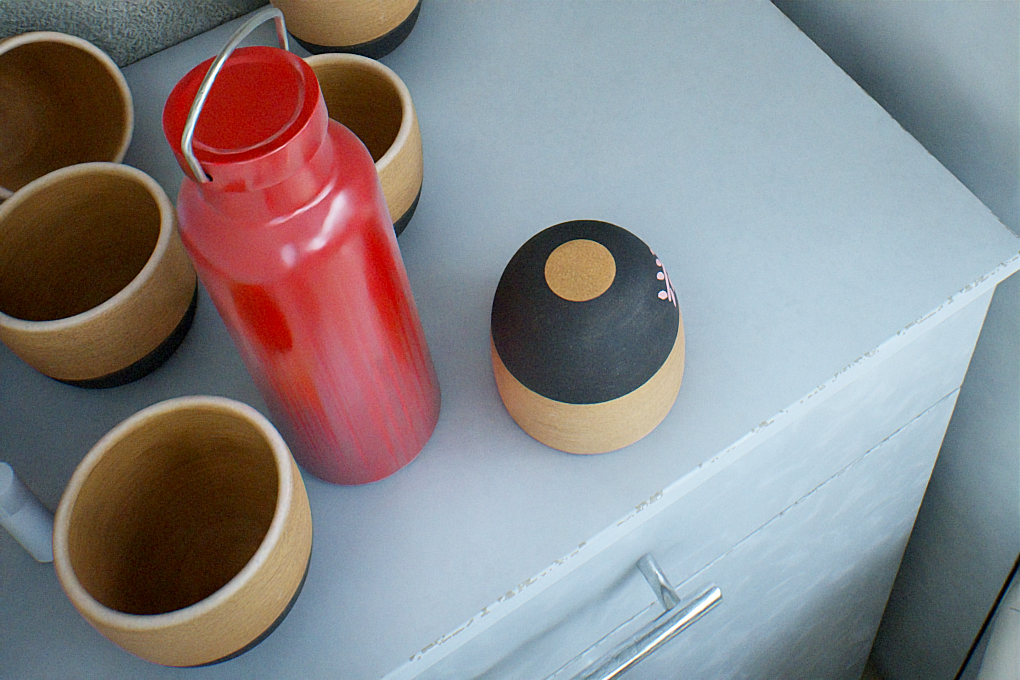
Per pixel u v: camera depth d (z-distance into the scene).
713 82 0.708
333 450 0.523
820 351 0.588
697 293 0.613
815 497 0.714
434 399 0.559
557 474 0.551
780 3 0.840
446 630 0.507
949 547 0.978
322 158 0.429
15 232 0.571
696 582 0.684
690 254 0.628
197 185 0.424
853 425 0.671
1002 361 0.786
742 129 0.683
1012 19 0.634
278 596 0.467
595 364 0.513
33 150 0.683
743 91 0.703
